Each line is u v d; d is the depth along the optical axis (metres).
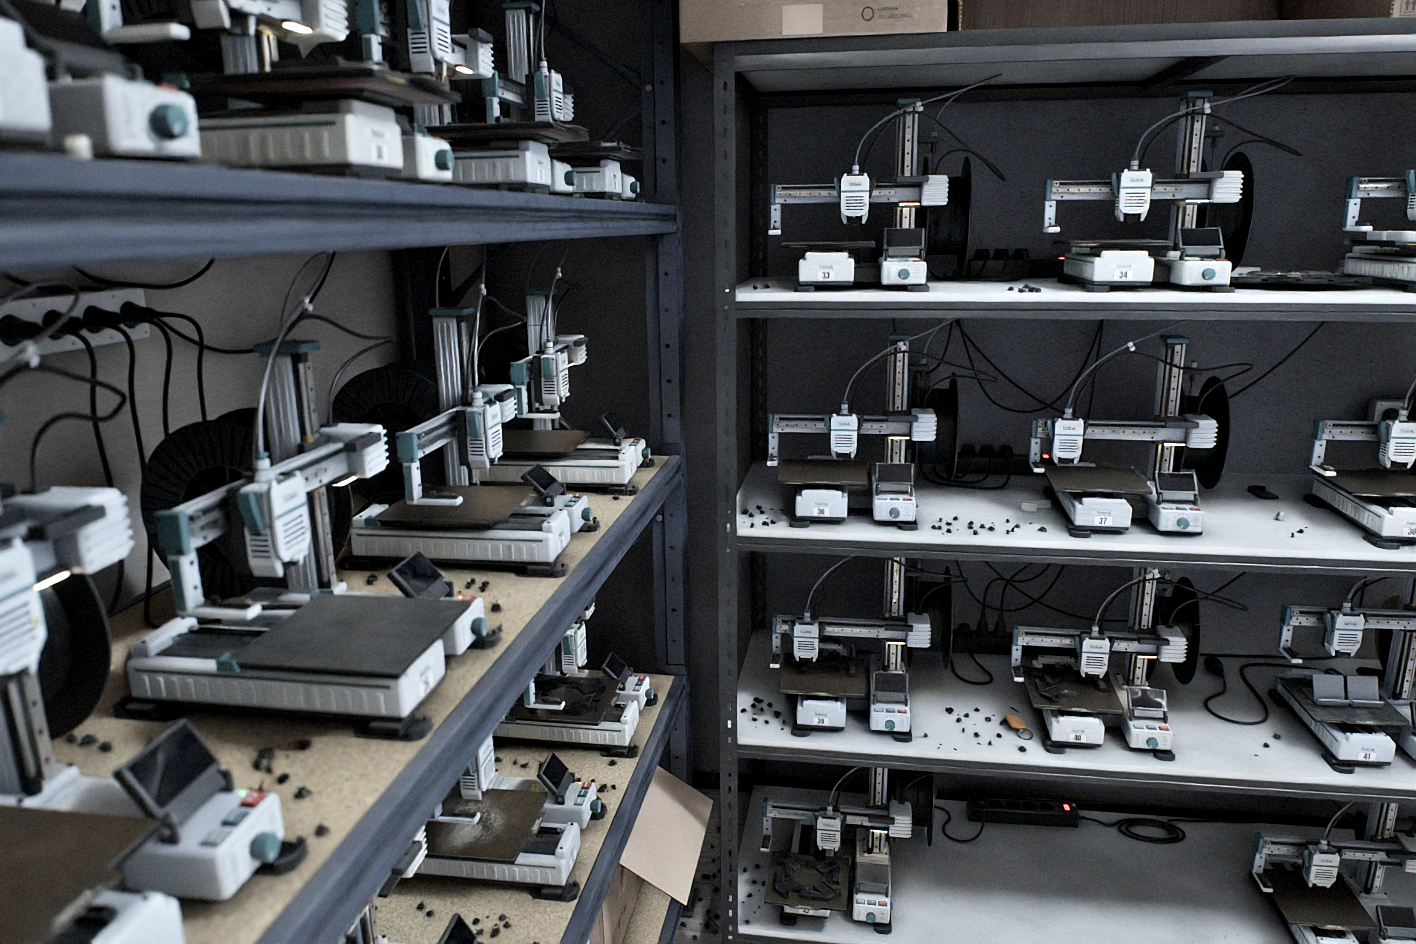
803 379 2.594
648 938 2.148
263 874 0.754
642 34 1.922
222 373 1.588
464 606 1.058
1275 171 2.276
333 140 0.825
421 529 1.425
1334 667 2.350
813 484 1.973
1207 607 2.561
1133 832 2.508
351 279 1.980
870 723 2.077
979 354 2.500
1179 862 2.395
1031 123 2.342
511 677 1.139
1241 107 2.255
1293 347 2.366
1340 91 2.098
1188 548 1.820
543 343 1.961
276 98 0.839
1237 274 2.040
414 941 1.414
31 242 0.455
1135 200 1.829
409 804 0.870
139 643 1.006
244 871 0.724
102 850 0.640
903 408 2.080
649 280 2.043
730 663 2.037
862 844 2.407
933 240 2.069
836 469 2.057
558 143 1.636
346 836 0.804
